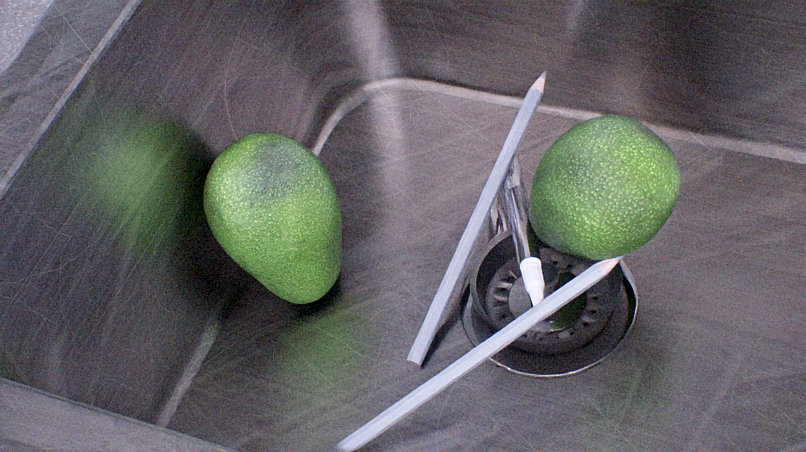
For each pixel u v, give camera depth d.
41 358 0.596
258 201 0.657
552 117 0.778
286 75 0.751
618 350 0.676
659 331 0.679
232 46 0.695
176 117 0.660
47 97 0.584
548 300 0.646
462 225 0.739
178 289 0.689
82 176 0.602
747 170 0.733
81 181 0.602
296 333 0.712
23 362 0.583
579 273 0.707
